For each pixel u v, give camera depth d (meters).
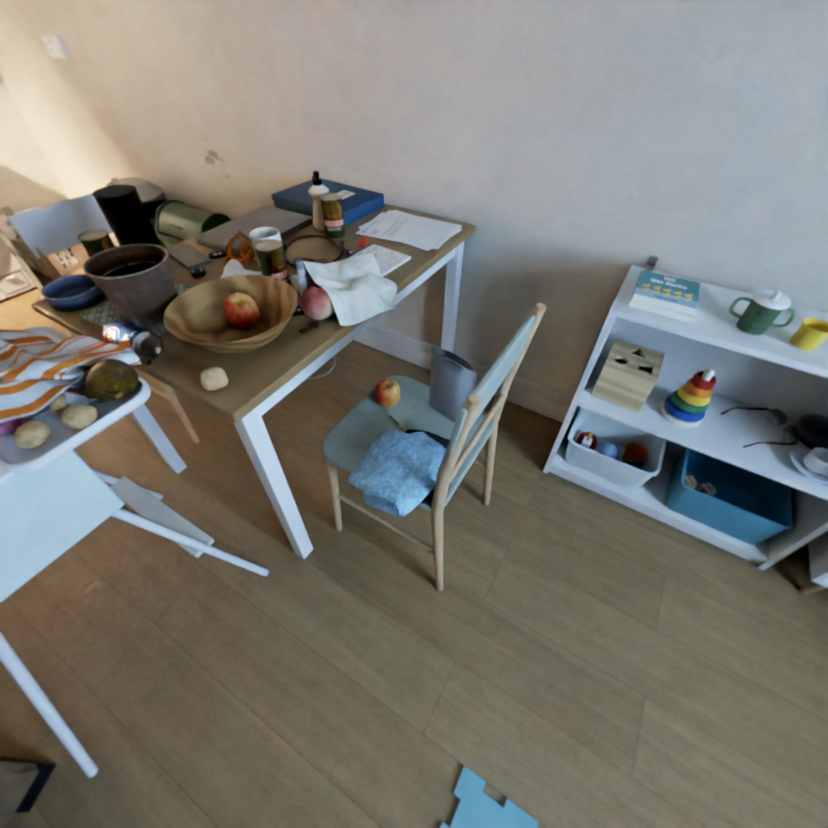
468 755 0.991
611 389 1.262
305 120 1.529
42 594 1.238
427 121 1.304
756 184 0.997
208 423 1.737
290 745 0.999
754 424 1.238
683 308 0.998
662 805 0.935
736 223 1.063
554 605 1.239
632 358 1.234
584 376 1.220
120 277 0.803
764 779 0.969
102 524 1.402
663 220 1.141
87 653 1.130
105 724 1.022
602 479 1.496
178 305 0.893
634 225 1.185
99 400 0.746
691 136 1.004
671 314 1.021
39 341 0.866
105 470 1.560
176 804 0.923
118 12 1.666
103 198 1.005
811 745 1.015
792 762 0.992
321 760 0.980
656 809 0.930
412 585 1.274
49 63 2.087
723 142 0.981
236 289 0.974
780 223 1.018
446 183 1.398
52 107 2.310
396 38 1.204
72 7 1.776
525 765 0.980
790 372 1.184
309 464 1.595
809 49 0.831
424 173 1.417
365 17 1.212
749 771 0.979
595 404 1.287
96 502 0.803
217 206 2.100
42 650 1.133
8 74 2.333
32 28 1.991
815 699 1.082
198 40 1.554
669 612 1.231
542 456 1.642
